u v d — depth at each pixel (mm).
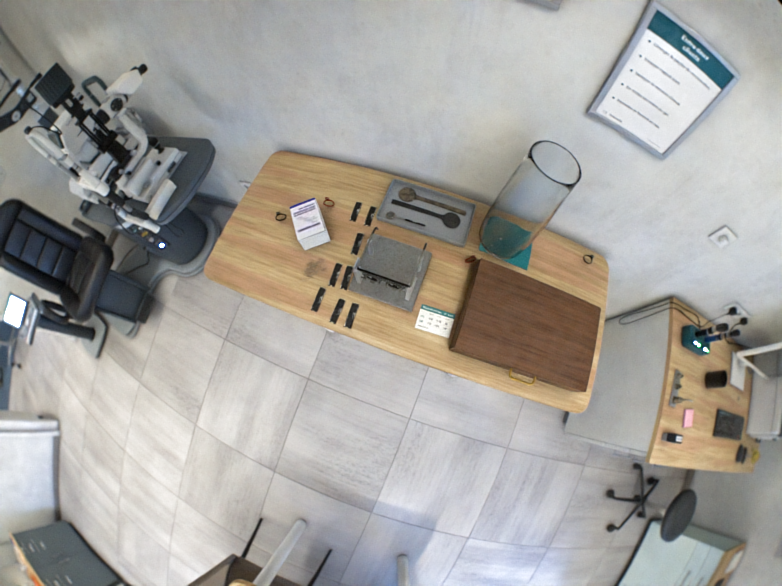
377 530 1287
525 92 489
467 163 794
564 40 327
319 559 1230
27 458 870
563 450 1371
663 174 464
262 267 879
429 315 832
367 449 1411
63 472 1230
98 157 753
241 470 1370
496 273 785
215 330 1579
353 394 1486
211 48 544
